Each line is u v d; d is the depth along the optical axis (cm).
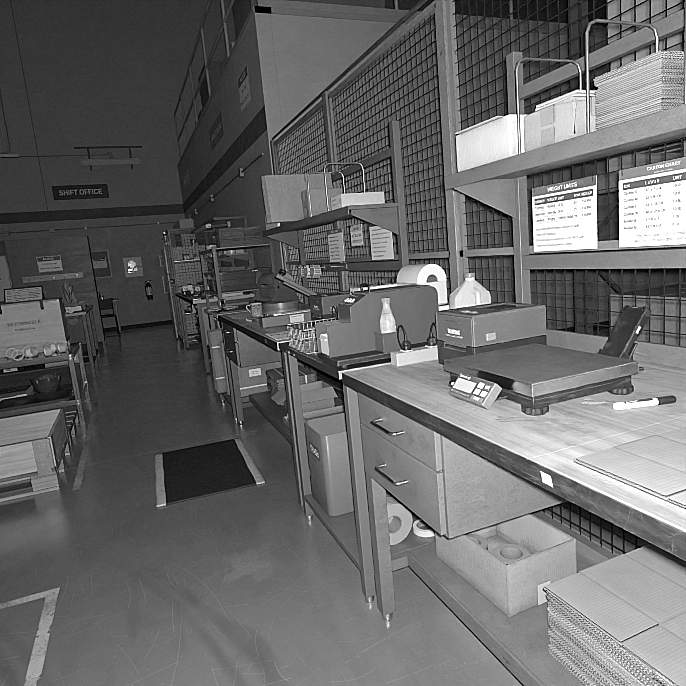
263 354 389.2
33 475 334.0
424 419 132.3
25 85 1120.2
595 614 123.3
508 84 190.5
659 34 138.0
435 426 127.7
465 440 116.4
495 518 141.6
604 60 154.0
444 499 135.4
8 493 335.5
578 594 130.6
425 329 207.6
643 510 76.7
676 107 107.7
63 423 395.0
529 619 152.1
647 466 88.8
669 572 135.7
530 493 145.1
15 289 713.7
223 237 546.5
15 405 485.3
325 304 282.0
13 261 884.6
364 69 321.1
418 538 218.4
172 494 314.6
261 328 319.6
